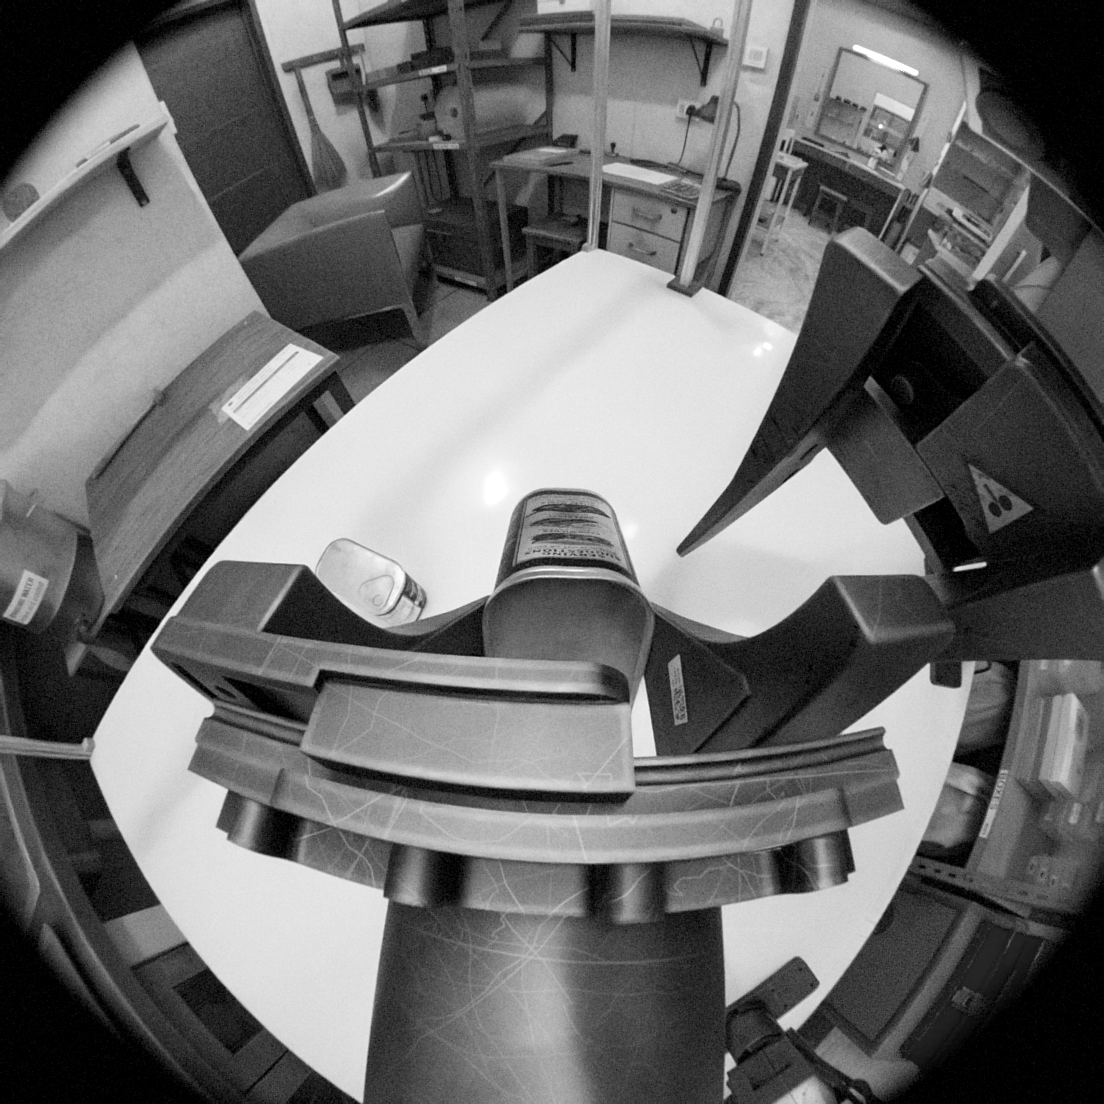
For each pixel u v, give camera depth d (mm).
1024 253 425
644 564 433
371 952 253
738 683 63
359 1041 189
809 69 1506
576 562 123
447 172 1712
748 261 2124
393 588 344
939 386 68
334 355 583
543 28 657
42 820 180
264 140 1167
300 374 568
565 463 492
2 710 224
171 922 272
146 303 472
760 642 57
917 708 340
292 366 580
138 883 478
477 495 475
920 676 356
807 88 1708
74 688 575
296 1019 191
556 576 112
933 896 392
